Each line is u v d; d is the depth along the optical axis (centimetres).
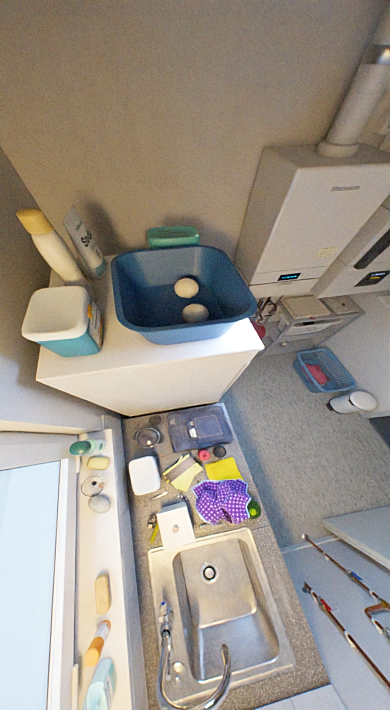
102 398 74.9
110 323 58.4
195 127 72.7
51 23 51.1
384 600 96.2
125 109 66.1
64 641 52.8
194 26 54.8
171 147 76.6
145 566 88.8
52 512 64.1
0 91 59.0
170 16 52.9
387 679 68.9
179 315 59.8
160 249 57.1
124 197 89.1
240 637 85.6
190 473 103.7
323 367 242.4
